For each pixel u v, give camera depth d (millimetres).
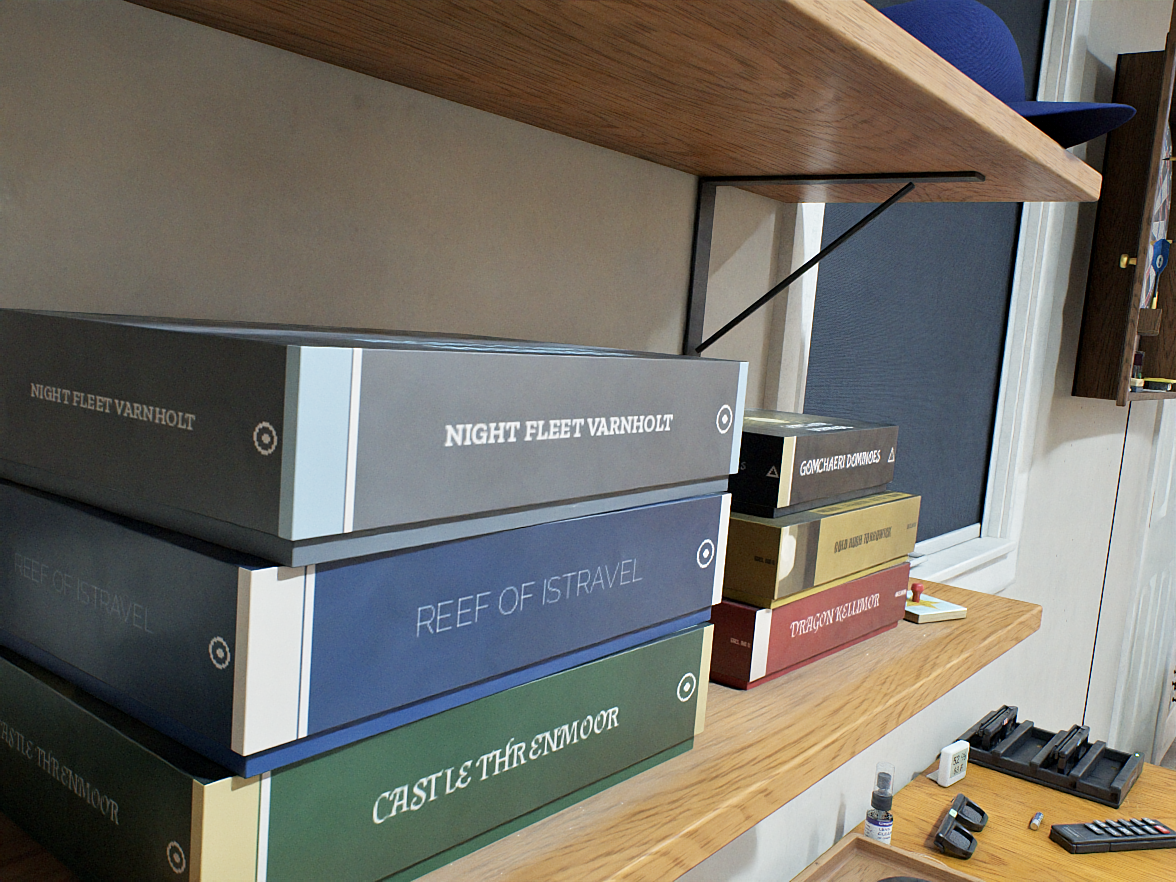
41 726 374
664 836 432
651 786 477
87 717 351
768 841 1203
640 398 438
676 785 481
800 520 628
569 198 766
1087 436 2222
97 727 346
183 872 315
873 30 475
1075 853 1348
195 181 531
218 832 311
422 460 337
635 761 479
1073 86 1727
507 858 404
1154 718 3692
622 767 472
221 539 323
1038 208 1725
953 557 1589
